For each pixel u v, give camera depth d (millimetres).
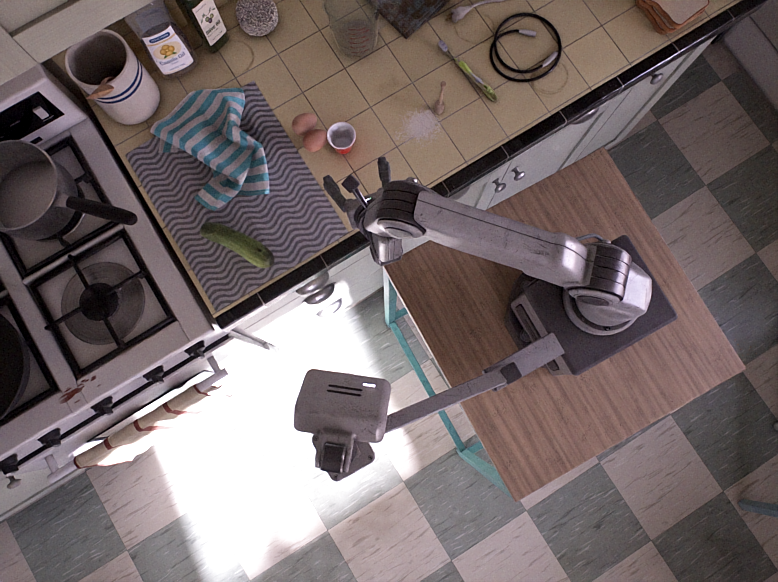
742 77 2291
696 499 2044
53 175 1242
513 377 879
